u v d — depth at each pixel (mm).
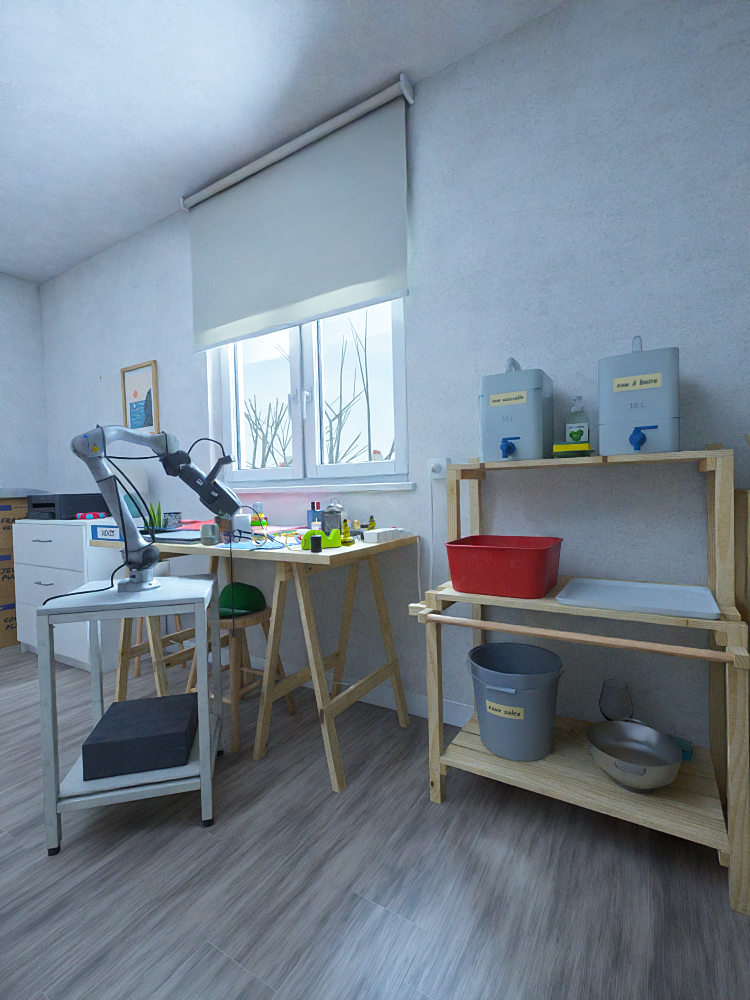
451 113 1724
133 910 1032
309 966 900
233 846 1209
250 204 2215
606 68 1456
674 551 1404
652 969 878
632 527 1460
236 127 1988
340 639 1933
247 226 2227
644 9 1399
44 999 855
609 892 1045
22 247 2893
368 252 1875
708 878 1075
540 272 1578
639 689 1465
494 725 1332
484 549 1274
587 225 1498
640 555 1451
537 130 1568
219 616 1794
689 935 942
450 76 1721
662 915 987
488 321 1677
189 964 910
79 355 3147
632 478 1456
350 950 929
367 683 1644
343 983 867
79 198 2433
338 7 1508
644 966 884
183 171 2249
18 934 983
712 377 1342
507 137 1621
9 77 1729
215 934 970
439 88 1745
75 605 1206
